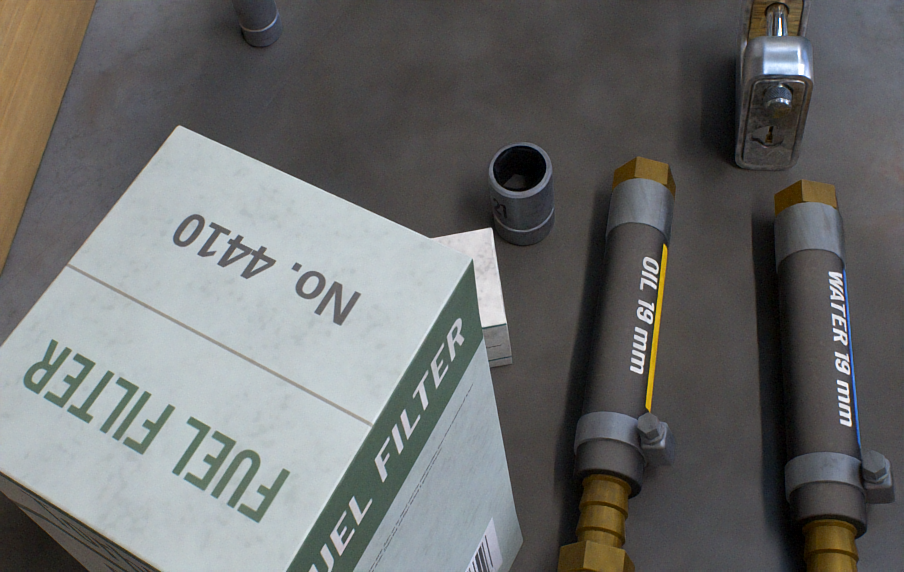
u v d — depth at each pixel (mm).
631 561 440
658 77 585
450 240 504
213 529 266
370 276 298
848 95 566
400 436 296
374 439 279
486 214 552
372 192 567
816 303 475
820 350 463
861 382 485
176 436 280
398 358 284
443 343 301
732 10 603
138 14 653
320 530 269
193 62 629
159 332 296
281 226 310
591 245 536
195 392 286
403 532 324
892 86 566
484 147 574
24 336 300
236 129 599
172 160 327
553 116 580
